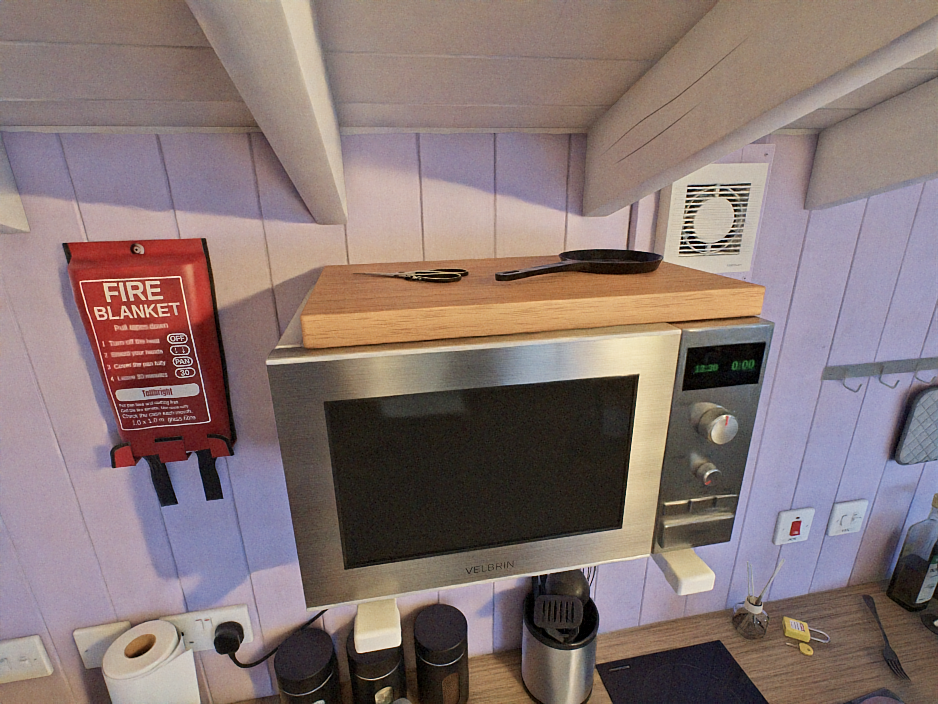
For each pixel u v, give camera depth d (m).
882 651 1.007
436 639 0.855
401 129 0.655
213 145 0.624
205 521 0.795
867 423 1.004
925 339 0.961
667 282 0.508
